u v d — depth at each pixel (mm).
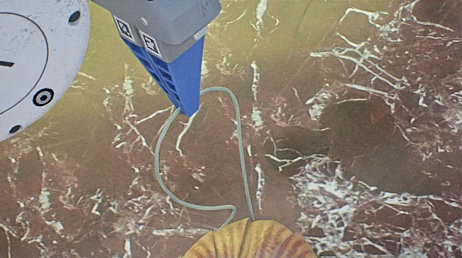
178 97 739
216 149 1010
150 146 1016
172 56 687
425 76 1057
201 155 1006
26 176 999
